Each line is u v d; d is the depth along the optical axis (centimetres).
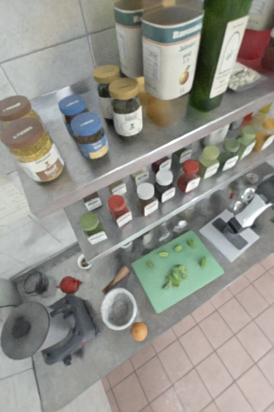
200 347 150.8
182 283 94.5
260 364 142.3
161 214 67.0
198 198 70.1
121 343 85.1
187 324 159.5
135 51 35.6
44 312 58.9
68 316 71.9
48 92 47.7
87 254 61.7
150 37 28.7
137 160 37.0
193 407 133.7
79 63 46.7
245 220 88.8
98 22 42.8
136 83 31.4
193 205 118.9
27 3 35.6
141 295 94.6
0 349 73.0
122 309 89.5
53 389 78.9
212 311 162.8
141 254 105.5
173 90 33.3
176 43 27.6
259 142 75.1
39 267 103.8
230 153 77.8
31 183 35.9
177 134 39.5
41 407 77.4
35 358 85.0
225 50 32.6
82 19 41.1
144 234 111.6
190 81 34.2
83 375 80.4
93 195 68.3
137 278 99.0
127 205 70.3
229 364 143.9
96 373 80.4
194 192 70.6
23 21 36.9
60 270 104.9
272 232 105.4
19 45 39.0
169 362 147.6
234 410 131.1
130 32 33.4
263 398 132.9
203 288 93.8
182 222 112.8
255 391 135.0
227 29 30.1
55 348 73.9
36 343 54.7
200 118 41.5
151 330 86.6
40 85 45.8
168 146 38.8
